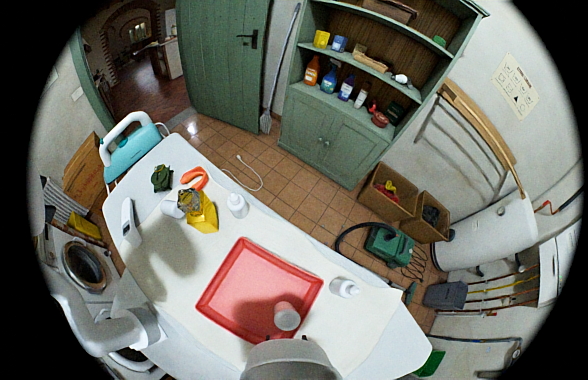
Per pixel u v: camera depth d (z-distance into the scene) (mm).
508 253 444
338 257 318
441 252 1126
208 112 1568
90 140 406
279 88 1433
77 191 312
